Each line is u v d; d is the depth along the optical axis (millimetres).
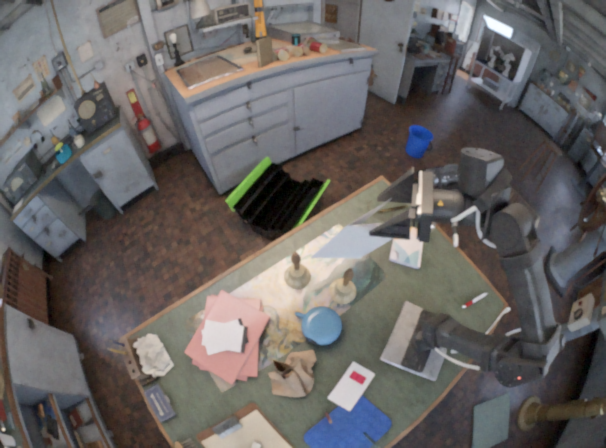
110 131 1357
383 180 964
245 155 1844
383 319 669
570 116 2507
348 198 911
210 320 639
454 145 2515
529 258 224
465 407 1084
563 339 193
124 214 1965
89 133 1343
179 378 560
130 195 1900
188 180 2167
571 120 2579
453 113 2999
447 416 1072
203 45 1690
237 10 1398
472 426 988
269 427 497
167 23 1304
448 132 2669
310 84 1675
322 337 588
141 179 1883
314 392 560
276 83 1507
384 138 2495
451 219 337
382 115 2775
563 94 2437
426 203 336
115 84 1409
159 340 616
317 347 630
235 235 1833
